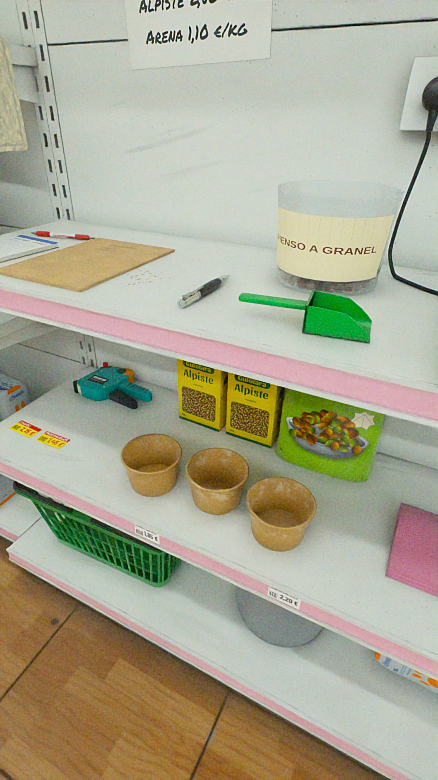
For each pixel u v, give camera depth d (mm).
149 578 1062
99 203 952
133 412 1045
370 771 865
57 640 1072
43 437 957
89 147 896
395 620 620
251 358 481
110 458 903
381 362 440
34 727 919
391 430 890
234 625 970
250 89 707
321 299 516
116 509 787
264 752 889
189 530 749
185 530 749
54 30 811
